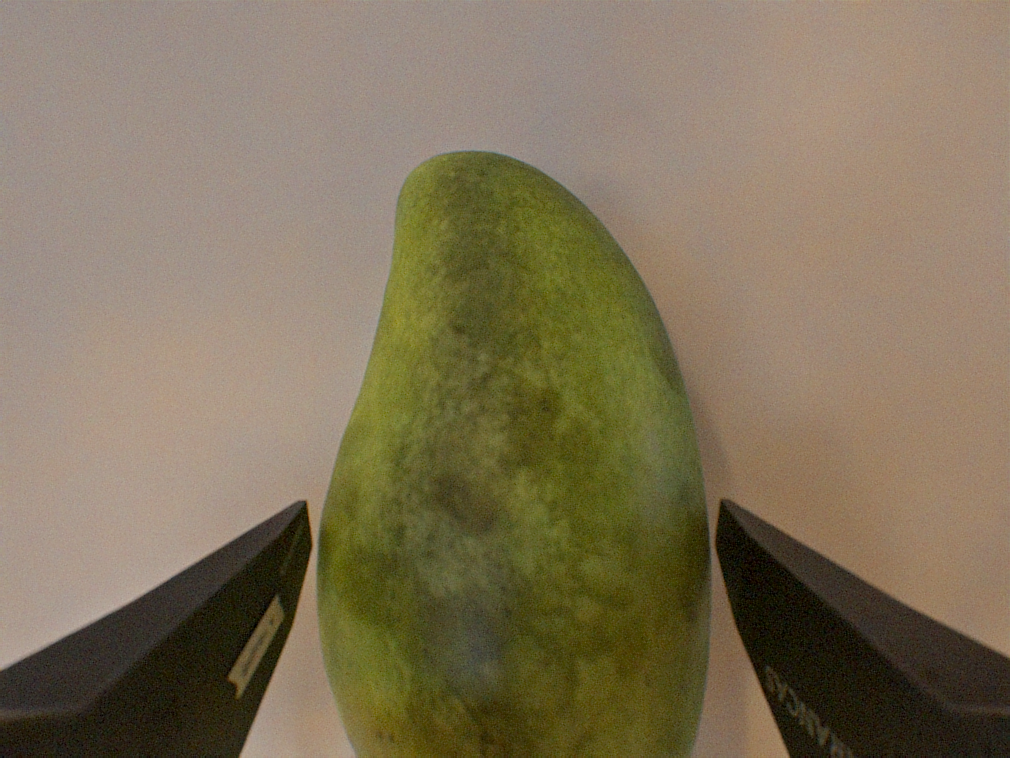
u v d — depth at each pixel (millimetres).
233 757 98
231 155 175
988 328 178
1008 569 167
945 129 187
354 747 114
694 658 112
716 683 159
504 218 132
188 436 162
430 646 103
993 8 195
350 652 110
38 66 176
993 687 71
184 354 165
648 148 182
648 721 104
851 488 169
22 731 61
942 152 186
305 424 164
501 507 106
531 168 146
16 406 161
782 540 106
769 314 175
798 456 169
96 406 162
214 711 92
